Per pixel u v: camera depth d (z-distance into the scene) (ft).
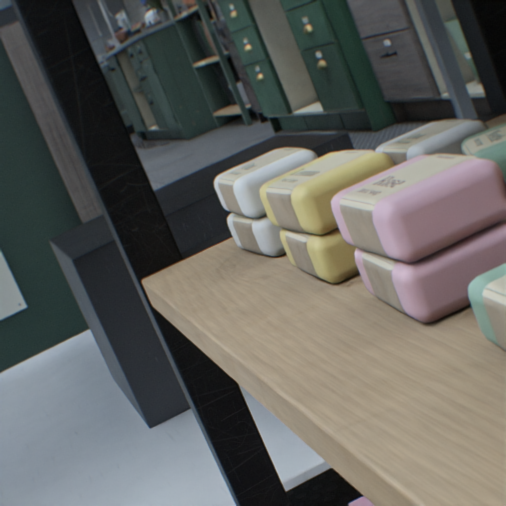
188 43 27.567
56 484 4.801
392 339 1.623
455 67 7.967
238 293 2.271
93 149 2.746
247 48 20.331
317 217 1.970
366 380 1.508
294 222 2.053
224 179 2.509
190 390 2.950
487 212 1.583
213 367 2.956
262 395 1.768
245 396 4.892
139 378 4.931
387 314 1.744
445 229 1.570
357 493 5.416
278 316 1.986
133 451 4.802
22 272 9.583
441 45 7.900
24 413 6.147
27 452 5.424
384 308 1.780
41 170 9.449
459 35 13.754
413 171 1.693
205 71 28.122
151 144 32.332
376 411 1.392
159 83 27.962
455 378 1.390
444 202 1.561
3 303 9.575
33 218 9.514
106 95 2.727
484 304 1.361
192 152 24.876
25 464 5.253
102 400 5.749
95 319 5.035
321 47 16.687
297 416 1.550
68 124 2.720
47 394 6.333
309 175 2.049
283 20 19.598
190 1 25.921
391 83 15.733
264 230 2.403
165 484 4.291
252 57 20.521
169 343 2.907
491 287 1.348
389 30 14.852
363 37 15.846
